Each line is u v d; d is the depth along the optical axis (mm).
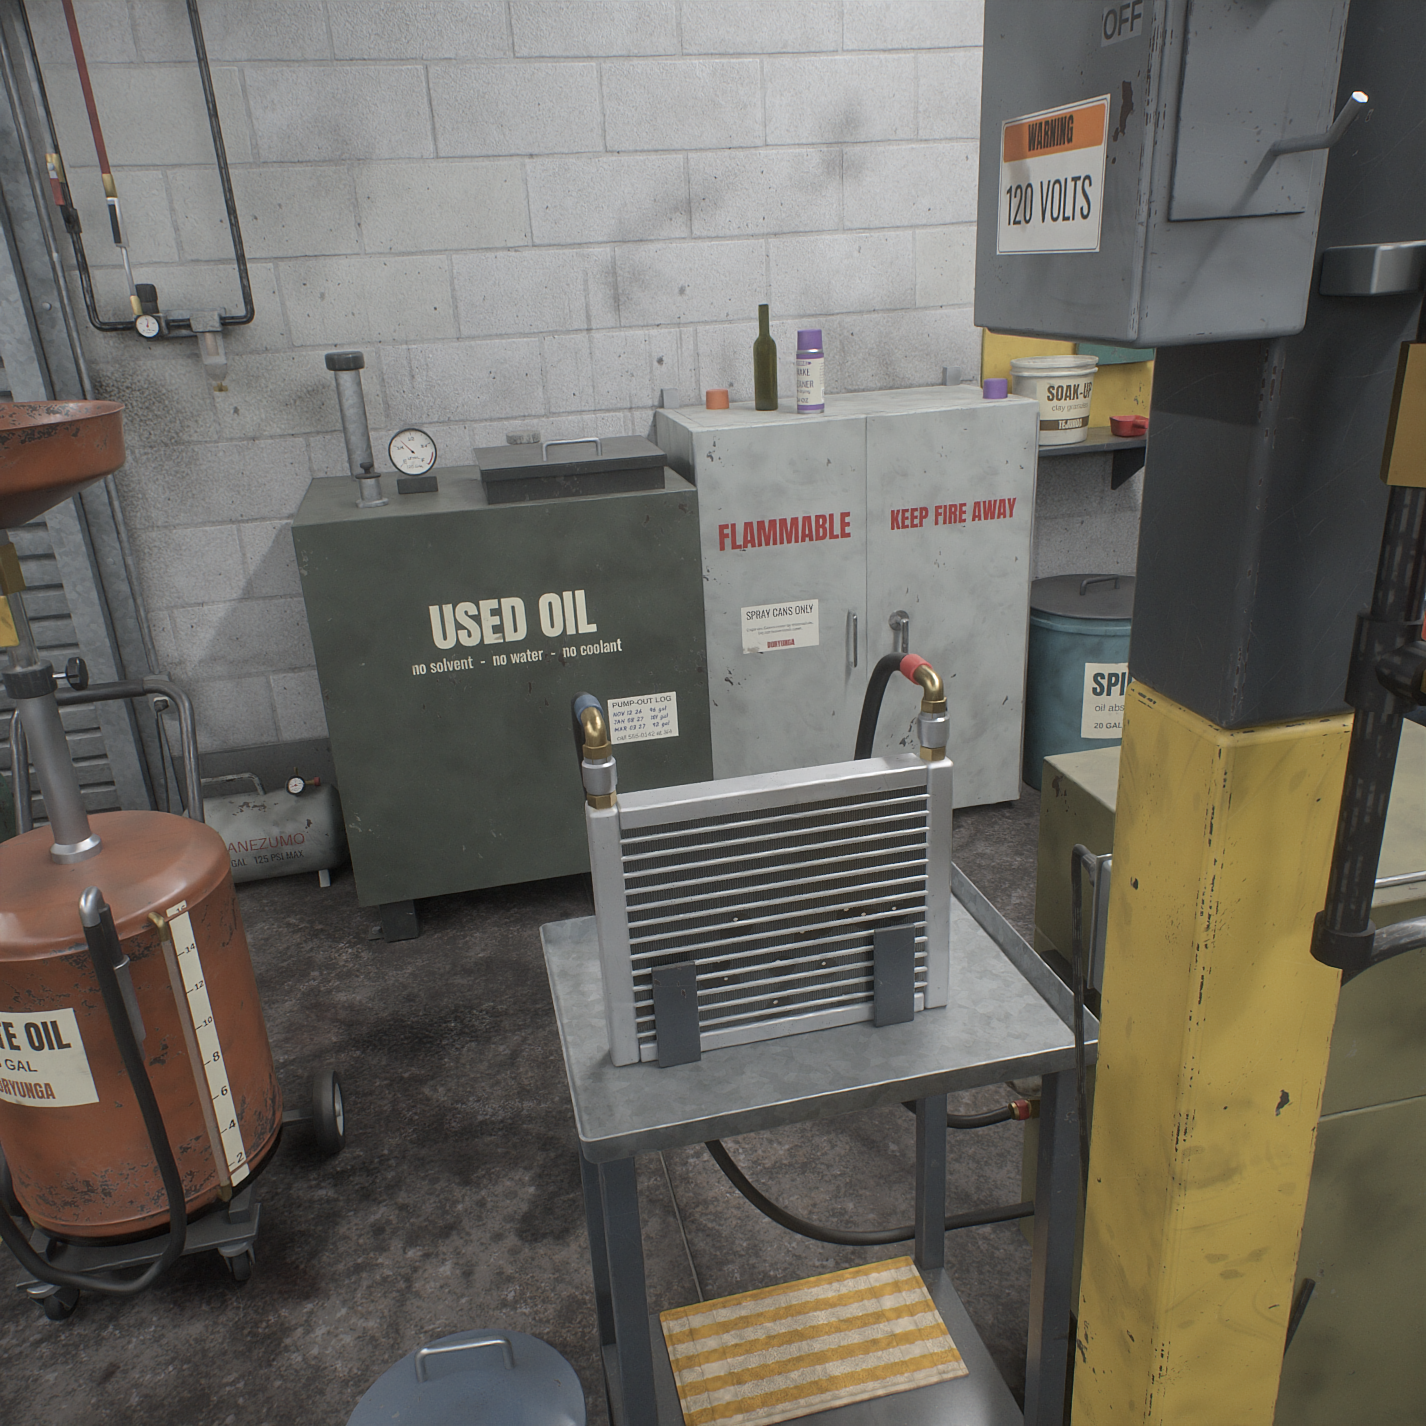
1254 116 493
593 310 3100
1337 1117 1223
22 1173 1833
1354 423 585
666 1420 1387
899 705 3181
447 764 2741
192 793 2027
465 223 2962
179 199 2810
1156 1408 813
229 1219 1928
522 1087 2362
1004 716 3266
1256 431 579
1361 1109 1229
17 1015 1696
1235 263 516
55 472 1522
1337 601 619
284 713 3281
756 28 2960
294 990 2725
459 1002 2645
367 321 2989
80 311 2845
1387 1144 1253
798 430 2860
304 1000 2685
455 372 3075
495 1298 1888
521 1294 1893
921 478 2973
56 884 1739
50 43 2659
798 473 2897
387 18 2781
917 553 3041
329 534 2507
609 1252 1053
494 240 2990
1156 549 670
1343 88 526
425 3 2787
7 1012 1696
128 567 3036
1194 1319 789
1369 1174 1263
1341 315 563
